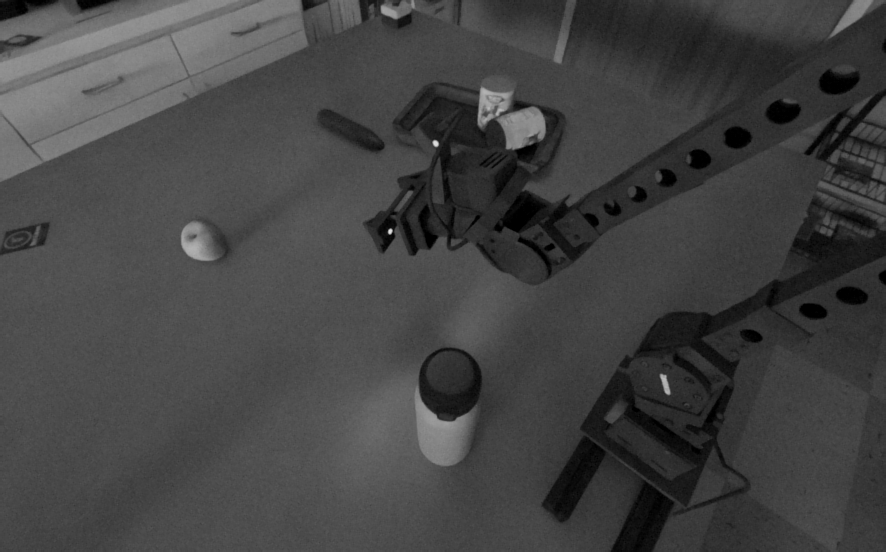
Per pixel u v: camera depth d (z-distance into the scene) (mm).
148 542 494
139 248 769
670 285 729
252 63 1530
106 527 502
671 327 427
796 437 1385
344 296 709
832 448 1365
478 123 975
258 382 615
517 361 639
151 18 1212
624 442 519
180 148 950
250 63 1524
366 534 500
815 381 1505
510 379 621
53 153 1211
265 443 563
